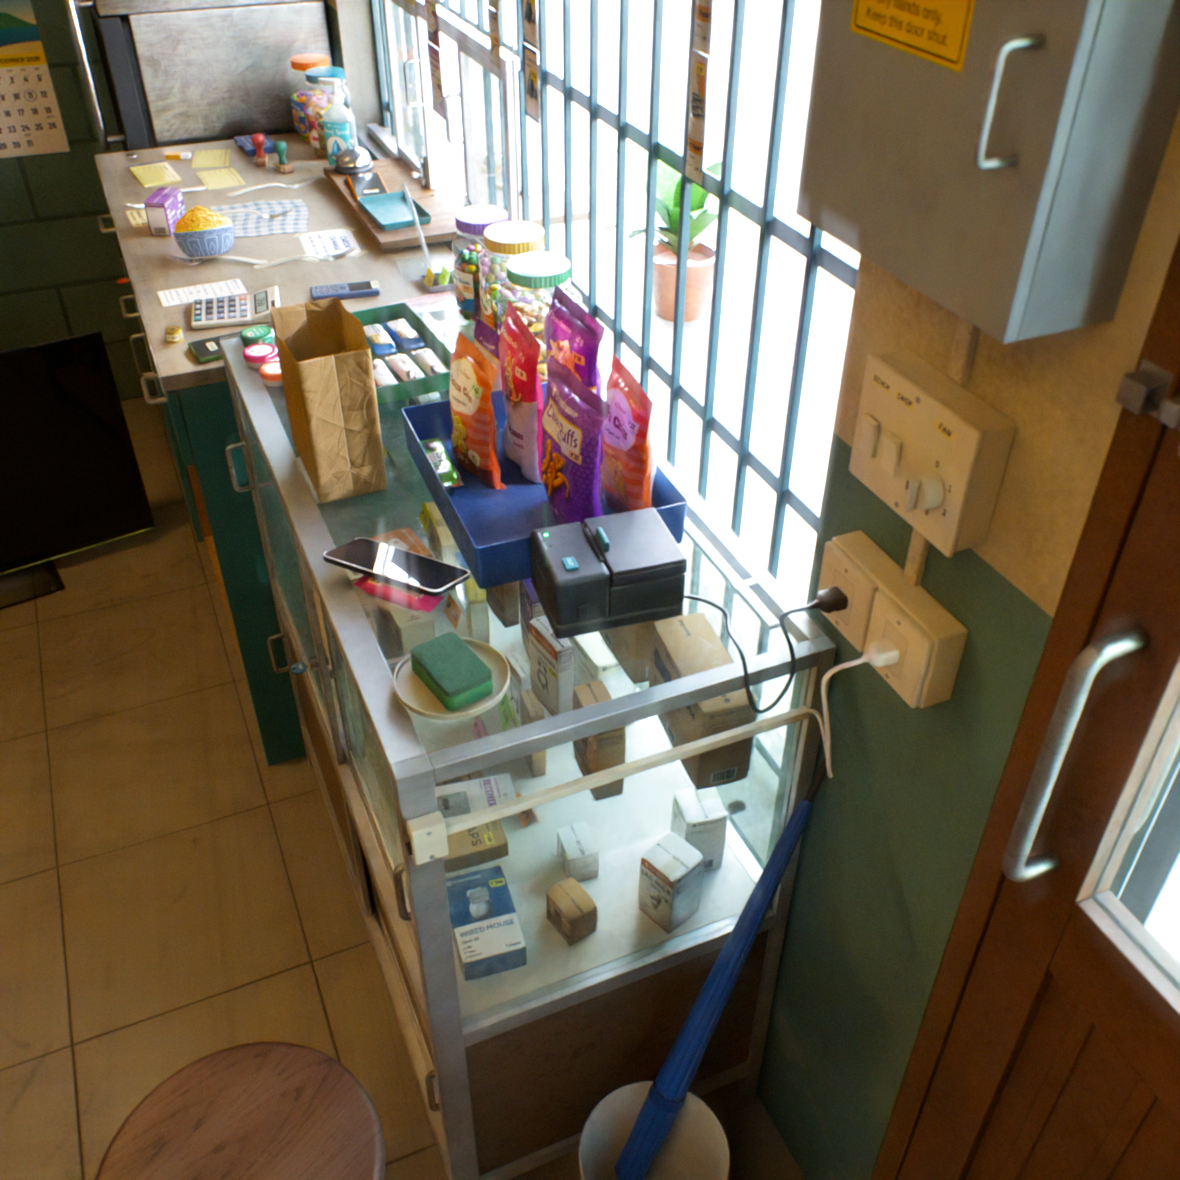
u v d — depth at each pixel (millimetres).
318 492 1450
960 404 950
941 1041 1278
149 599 2871
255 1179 1131
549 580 1222
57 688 2611
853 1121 1545
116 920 2119
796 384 1378
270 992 2004
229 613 2655
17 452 2737
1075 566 904
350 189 2480
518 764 1751
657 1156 1675
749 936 1432
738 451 1553
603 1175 1657
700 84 1102
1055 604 936
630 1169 1568
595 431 1288
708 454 1660
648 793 1707
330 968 2043
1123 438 828
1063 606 928
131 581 2928
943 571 1064
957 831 1147
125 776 2400
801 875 1508
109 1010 1974
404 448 2117
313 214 2442
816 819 1428
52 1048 1919
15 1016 1964
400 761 1117
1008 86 720
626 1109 1594
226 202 2495
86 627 2783
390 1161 1775
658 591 1250
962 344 950
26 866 2215
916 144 812
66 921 2116
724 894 1564
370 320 1867
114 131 3226
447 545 2030
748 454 1551
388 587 1297
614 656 1590
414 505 2198
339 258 2253
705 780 1388
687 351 3990
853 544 1153
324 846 2259
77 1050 1916
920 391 965
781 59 1242
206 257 2203
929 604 1077
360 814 1670
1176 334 765
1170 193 743
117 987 2009
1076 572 905
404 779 1102
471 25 2158
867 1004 1422
